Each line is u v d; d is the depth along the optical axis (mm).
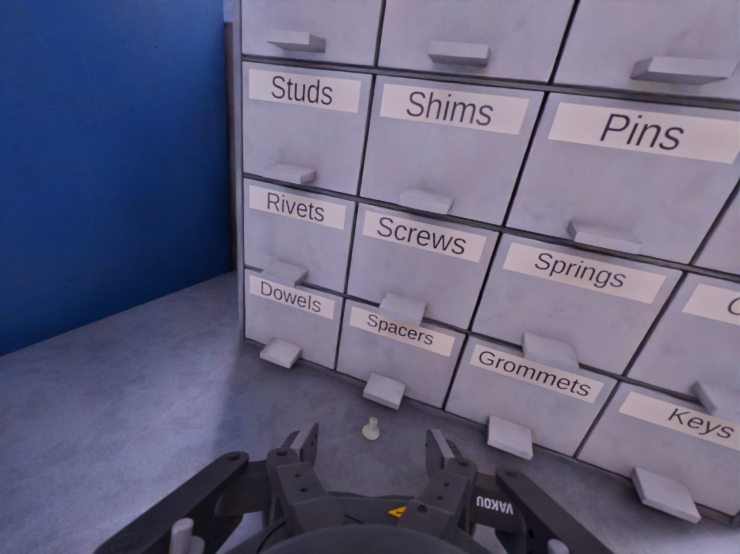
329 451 183
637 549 159
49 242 254
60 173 249
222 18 347
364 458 182
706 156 131
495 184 161
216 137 382
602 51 131
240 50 183
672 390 166
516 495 106
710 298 147
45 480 145
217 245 431
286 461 120
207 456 168
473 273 180
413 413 222
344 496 103
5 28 203
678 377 163
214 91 362
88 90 252
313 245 210
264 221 216
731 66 109
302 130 186
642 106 133
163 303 305
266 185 206
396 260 193
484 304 184
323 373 247
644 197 143
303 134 186
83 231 275
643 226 147
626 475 191
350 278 209
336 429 198
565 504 176
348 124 176
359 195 200
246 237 226
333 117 177
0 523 127
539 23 135
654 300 155
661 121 132
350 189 188
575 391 183
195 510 91
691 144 132
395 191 179
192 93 337
